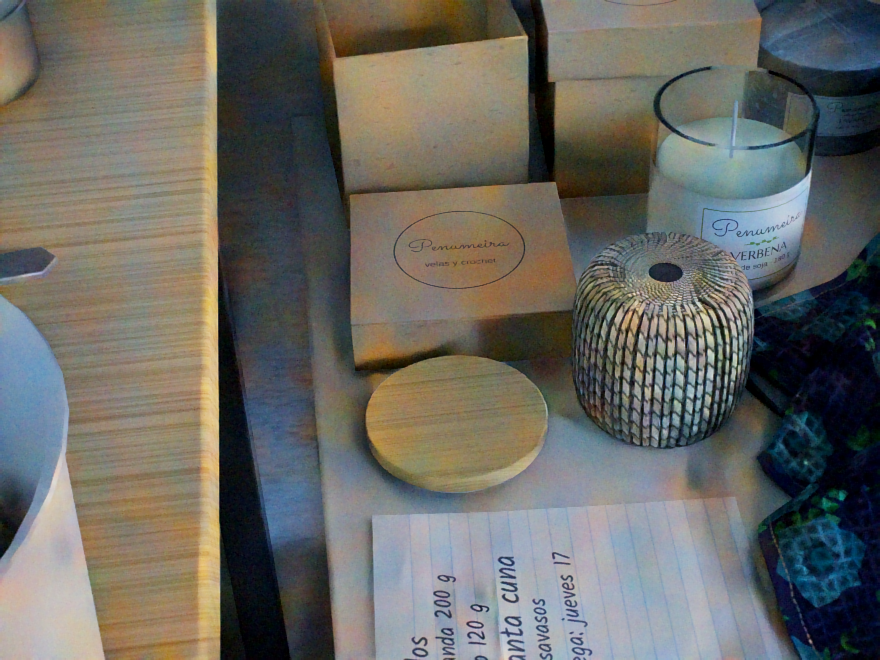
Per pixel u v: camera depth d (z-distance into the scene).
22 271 0.484
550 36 0.705
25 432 0.360
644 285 0.593
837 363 0.616
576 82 0.726
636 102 0.735
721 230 0.666
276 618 1.058
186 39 0.670
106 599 0.412
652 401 0.597
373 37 0.794
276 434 1.021
